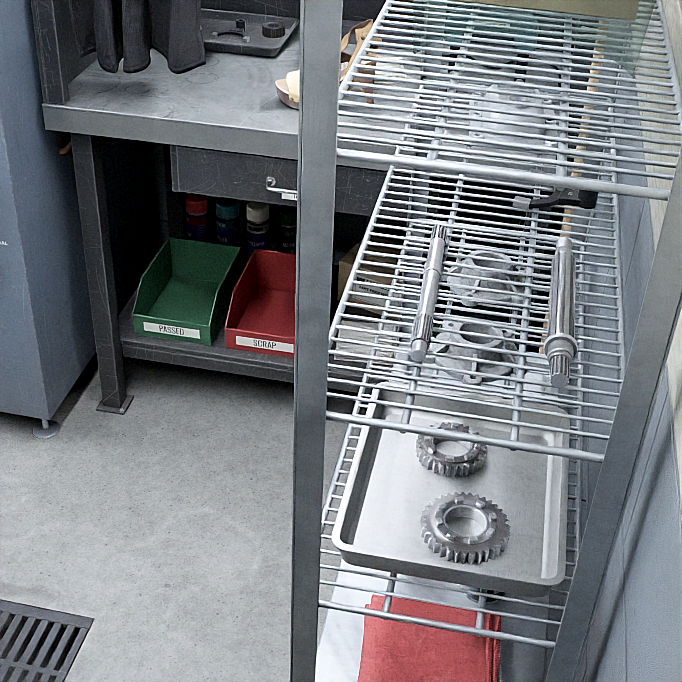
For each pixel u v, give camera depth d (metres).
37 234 2.338
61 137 2.386
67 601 2.214
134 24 2.135
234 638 2.155
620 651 0.953
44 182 2.333
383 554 1.086
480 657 1.313
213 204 3.118
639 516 0.965
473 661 1.307
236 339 2.633
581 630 1.019
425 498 1.209
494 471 1.252
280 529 2.418
